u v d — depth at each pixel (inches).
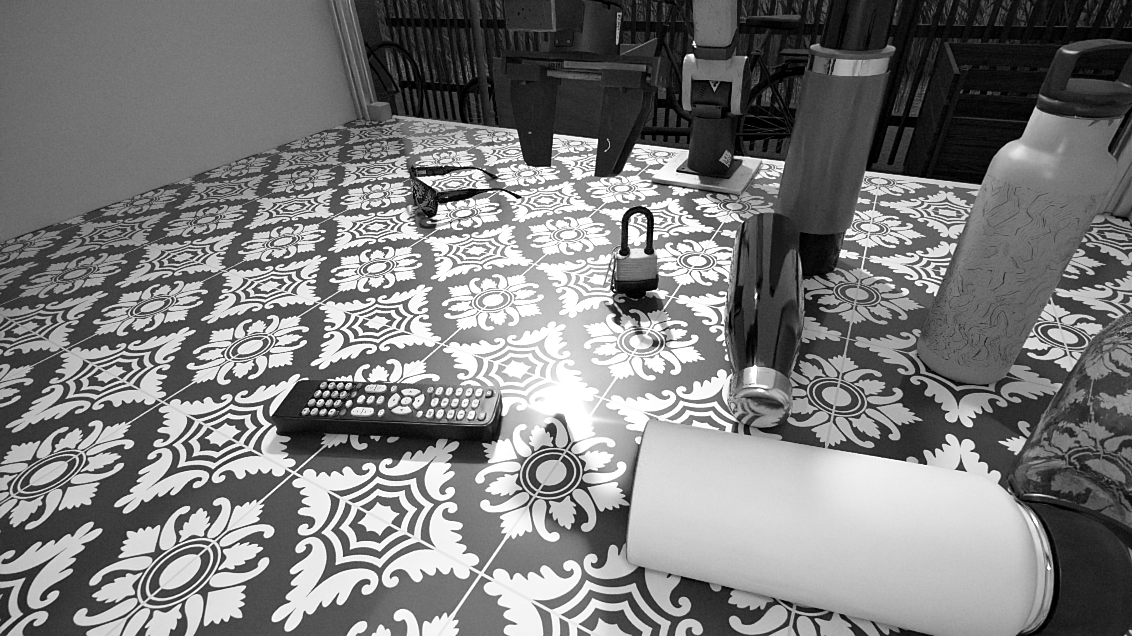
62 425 19.06
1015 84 107.81
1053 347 20.25
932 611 10.71
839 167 22.04
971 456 16.31
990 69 112.10
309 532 15.13
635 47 120.19
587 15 16.52
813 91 21.27
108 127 35.09
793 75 110.43
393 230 31.06
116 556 14.77
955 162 93.55
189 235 31.68
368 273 27.07
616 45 17.48
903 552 10.73
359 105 50.88
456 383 20.00
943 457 16.32
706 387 19.26
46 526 15.65
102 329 23.94
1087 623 10.39
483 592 13.52
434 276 26.54
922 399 18.33
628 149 18.36
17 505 16.31
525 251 28.28
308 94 46.74
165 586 14.00
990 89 109.94
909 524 10.87
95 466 17.44
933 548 10.64
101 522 15.68
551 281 25.69
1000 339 17.47
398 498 15.93
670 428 13.17
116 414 19.40
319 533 15.09
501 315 23.53
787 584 11.44
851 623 12.55
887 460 12.32
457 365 20.86
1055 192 14.78
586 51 16.87
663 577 13.64
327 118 48.92
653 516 11.90
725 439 12.78
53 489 16.75
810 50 21.17
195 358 21.92
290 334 23.02
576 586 13.55
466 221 31.65
